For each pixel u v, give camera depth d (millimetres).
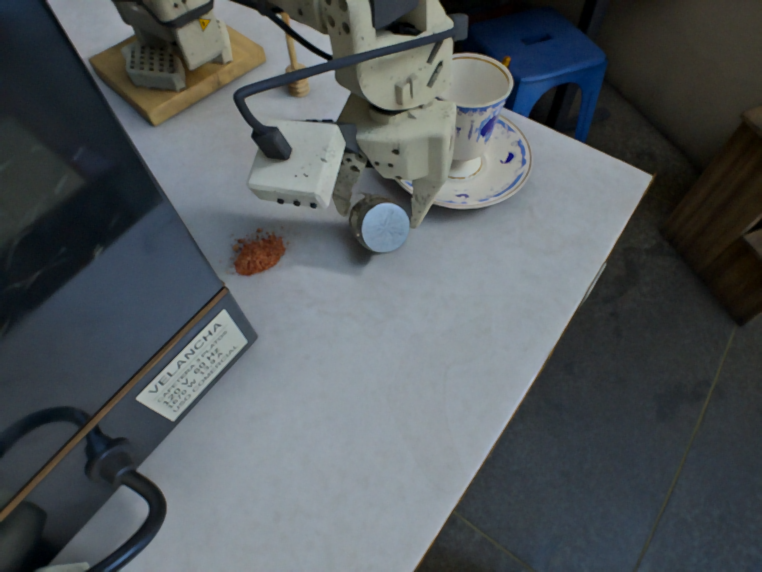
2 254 139
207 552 250
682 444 1115
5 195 131
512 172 365
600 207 363
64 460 209
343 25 198
